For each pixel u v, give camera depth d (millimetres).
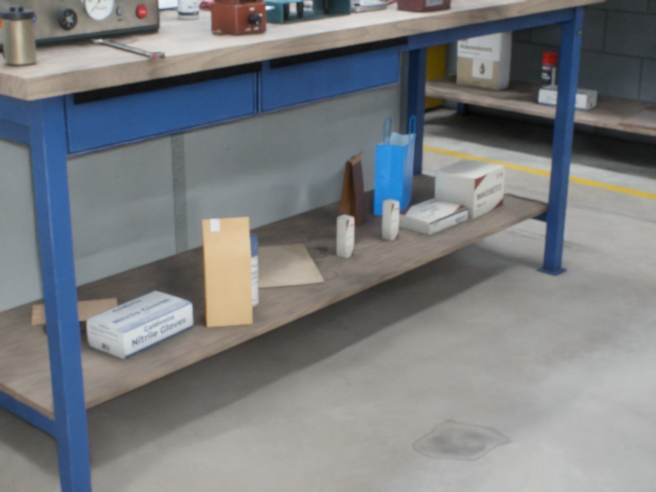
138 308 2398
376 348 2875
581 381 2700
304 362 2790
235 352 2844
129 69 1899
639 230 3838
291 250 2894
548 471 2295
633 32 4950
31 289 2698
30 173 2616
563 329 3005
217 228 2427
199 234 3100
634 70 4993
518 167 4635
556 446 2394
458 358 2821
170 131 2074
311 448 2377
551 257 3405
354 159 3119
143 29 2202
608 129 5158
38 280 2708
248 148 3171
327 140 3436
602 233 3803
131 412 2527
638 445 2402
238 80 2175
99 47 2044
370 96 3550
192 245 3089
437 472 2287
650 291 3282
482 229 3148
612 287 3311
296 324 3022
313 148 3393
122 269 2910
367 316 3080
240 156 3153
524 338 2945
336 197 3538
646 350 2878
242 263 2436
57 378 2015
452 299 3207
